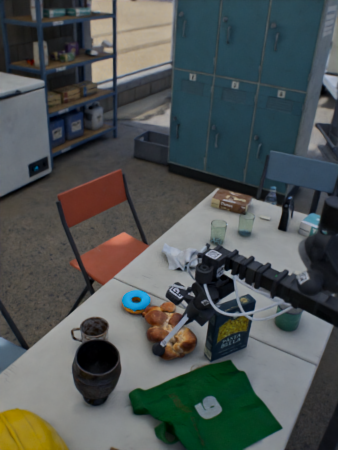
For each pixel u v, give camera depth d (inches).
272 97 132.65
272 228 78.00
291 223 79.81
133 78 237.83
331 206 30.78
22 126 138.37
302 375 50.50
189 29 136.30
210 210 82.40
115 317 57.20
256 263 44.47
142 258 68.51
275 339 55.20
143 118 217.46
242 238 74.75
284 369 51.16
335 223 31.04
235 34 129.74
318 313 40.20
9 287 105.41
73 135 173.36
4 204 139.07
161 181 158.34
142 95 246.05
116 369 43.03
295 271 67.00
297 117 131.12
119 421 44.42
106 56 170.33
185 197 148.84
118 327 55.70
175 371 50.22
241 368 51.02
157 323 53.47
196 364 51.24
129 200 90.37
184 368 50.65
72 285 107.27
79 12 154.62
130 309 57.34
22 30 162.39
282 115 133.20
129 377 49.19
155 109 230.99
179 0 133.82
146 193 149.94
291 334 56.06
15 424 37.29
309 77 124.40
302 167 99.06
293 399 47.63
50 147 159.23
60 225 130.13
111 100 223.17
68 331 54.67
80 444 42.05
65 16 153.27
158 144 167.47
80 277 110.04
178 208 142.20
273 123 135.75
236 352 53.09
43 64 143.90
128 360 51.25
